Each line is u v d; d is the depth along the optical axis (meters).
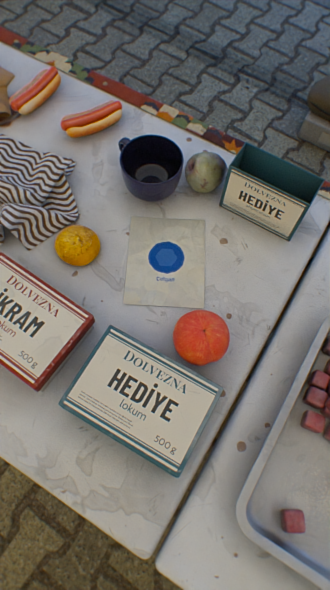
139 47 2.035
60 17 2.109
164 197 0.741
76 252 0.687
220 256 0.728
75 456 0.590
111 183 0.784
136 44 2.043
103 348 0.601
